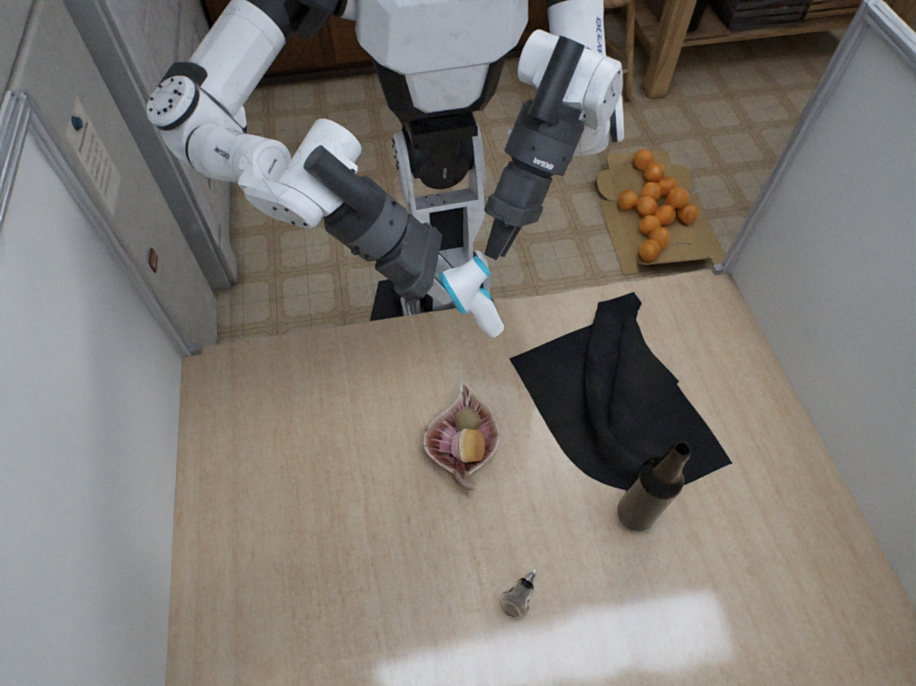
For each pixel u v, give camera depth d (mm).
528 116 821
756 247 1342
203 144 841
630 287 1433
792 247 1227
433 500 1163
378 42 991
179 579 1086
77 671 763
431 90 1087
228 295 2333
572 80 796
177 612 1057
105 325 988
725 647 1033
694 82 3036
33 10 1248
